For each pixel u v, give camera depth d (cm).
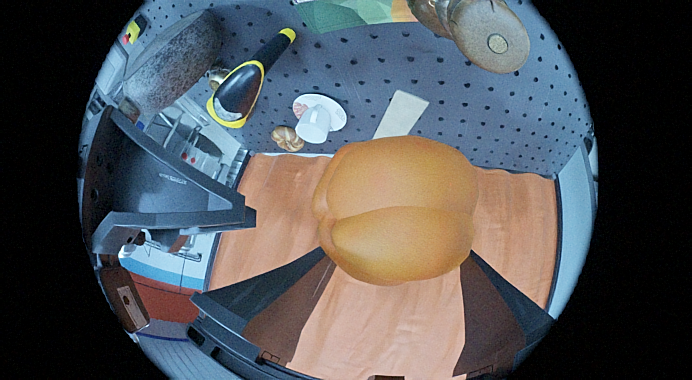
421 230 5.6
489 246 37.5
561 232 23.2
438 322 34.1
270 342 5.1
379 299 43.1
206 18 17.6
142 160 5.1
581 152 23.4
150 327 141.4
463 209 7.0
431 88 31.4
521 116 25.4
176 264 294.4
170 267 276.8
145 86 14.7
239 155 225.9
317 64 34.0
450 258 6.0
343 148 8.8
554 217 28.8
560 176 32.3
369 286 45.5
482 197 43.7
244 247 63.7
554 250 24.5
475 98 28.7
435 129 41.1
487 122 32.2
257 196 73.4
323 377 33.6
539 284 23.4
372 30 24.4
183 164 5.7
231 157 335.6
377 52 28.3
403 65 29.1
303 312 7.4
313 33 27.0
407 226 5.8
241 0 20.1
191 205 6.0
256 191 74.7
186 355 157.5
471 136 38.2
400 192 6.1
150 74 14.1
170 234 9.1
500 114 28.5
